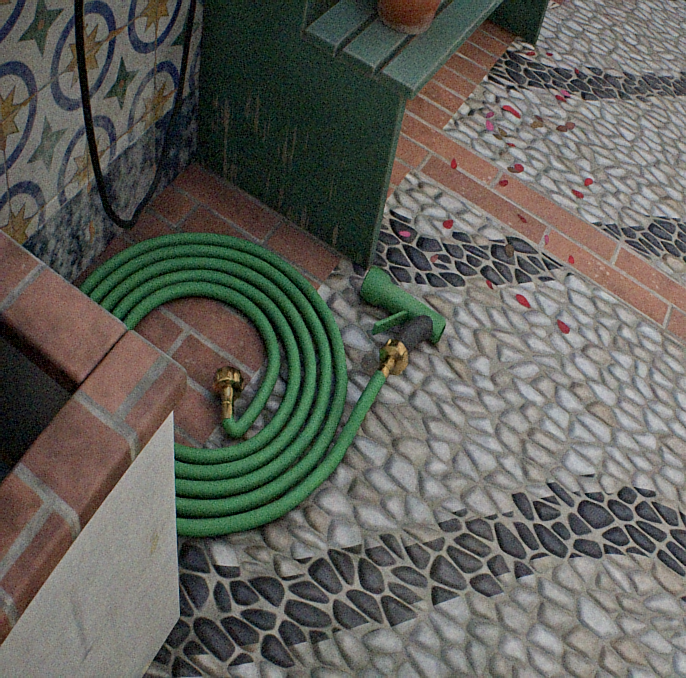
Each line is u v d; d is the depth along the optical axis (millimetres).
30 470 537
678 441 1208
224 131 1206
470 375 1170
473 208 1375
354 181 1150
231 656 859
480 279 1284
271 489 966
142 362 613
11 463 752
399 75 1032
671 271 1430
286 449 1004
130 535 654
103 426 574
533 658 954
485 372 1180
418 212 1333
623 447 1172
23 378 641
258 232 1214
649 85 1794
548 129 1572
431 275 1260
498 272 1304
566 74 1713
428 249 1290
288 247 1213
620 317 1324
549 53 1742
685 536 1113
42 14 794
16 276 623
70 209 1000
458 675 919
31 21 782
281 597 913
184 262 1123
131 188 1123
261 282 1141
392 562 976
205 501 933
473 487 1066
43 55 826
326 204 1195
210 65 1148
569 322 1285
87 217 1046
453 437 1102
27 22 776
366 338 1156
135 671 786
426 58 1072
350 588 943
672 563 1082
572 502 1095
